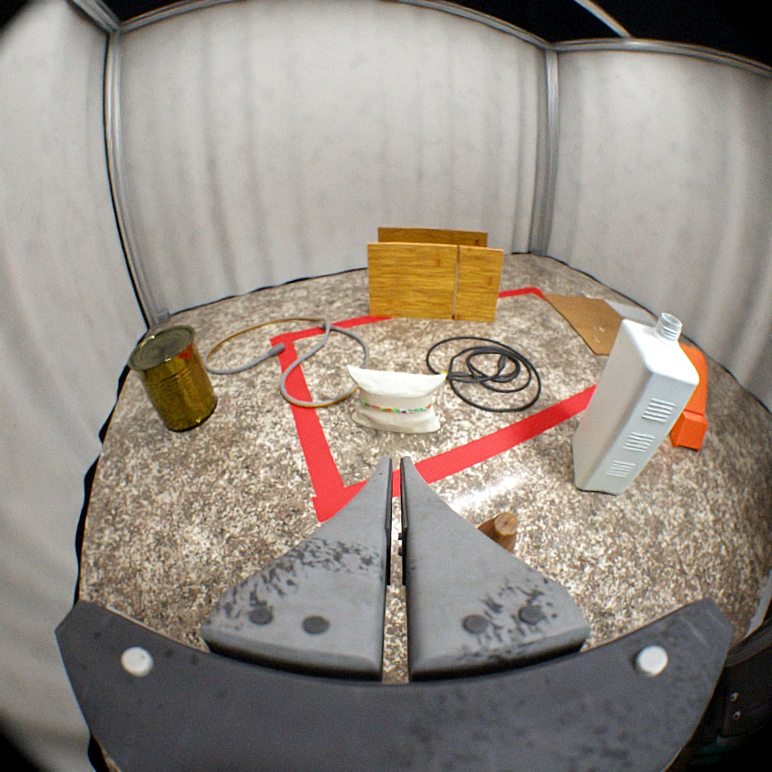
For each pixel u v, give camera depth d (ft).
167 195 1.788
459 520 0.267
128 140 1.327
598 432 0.911
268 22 1.130
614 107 1.597
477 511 0.986
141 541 0.839
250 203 2.156
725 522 0.675
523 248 3.392
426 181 2.553
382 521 0.277
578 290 2.533
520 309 2.156
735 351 1.424
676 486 0.906
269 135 1.849
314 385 1.536
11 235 0.512
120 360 1.711
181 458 1.169
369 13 1.283
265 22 1.119
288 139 1.941
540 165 2.790
